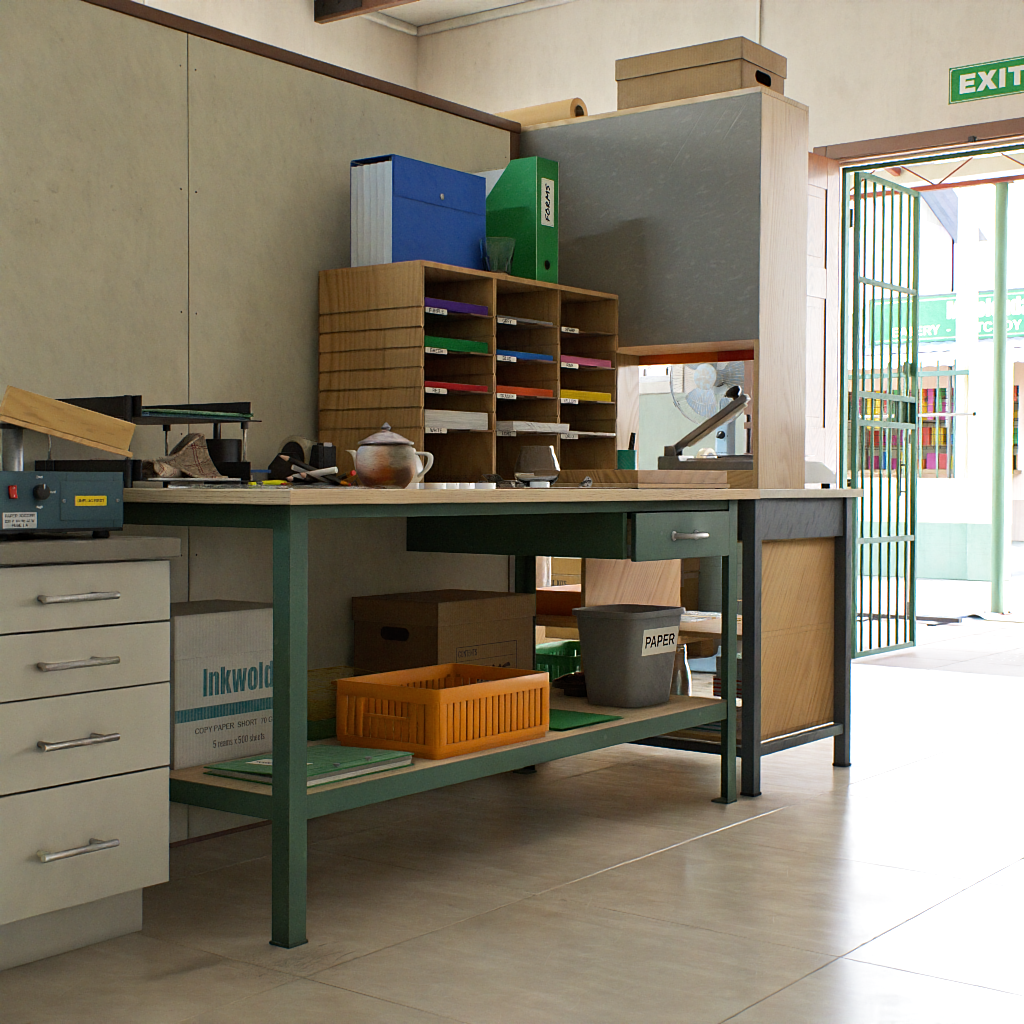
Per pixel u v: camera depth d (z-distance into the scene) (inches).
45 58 115.02
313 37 280.99
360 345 132.97
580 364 147.97
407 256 133.53
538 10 285.95
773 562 152.60
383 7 272.19
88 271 118.22
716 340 148.18
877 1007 88.32
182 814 126.30
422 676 126.10
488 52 293.09
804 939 101.25
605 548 130.69
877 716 198.30
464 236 139.67
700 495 135.80
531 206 144.42
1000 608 354.75
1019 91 232.45
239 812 101.58
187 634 109.00
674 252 150.90
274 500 96.85
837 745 163.11
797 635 156.89
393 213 132.03
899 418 270.16
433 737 112.46
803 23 253.73
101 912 100.17
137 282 121.92
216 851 124.54
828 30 251.08
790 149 149.94
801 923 104.90
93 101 118.44
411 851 124.63
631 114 153.73
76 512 96.63
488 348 136.94
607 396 151.61
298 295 135.92
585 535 131.91
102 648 96.52
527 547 135.66
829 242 247.70
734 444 247.51
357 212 134.55
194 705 109.84
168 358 124.47
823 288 246.44
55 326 115.92
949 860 122.78
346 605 141.29
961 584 461.45
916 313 274.86
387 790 106.20
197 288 126.78
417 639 135.24
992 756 169.78
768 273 146.80
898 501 270.39
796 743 154.16
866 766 163.17
